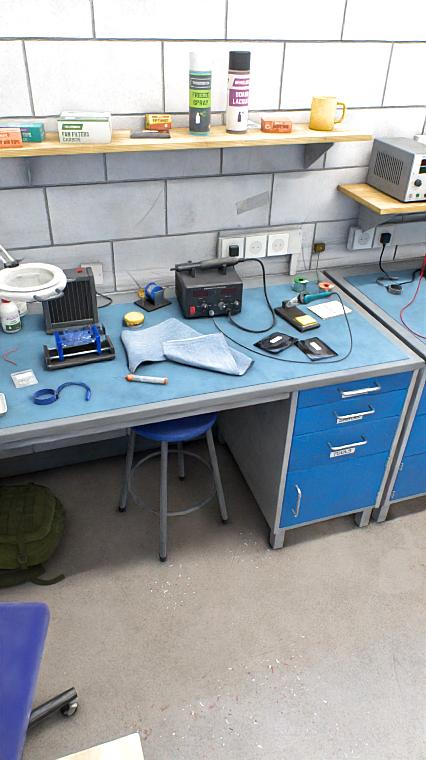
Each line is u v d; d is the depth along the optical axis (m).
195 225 1.988
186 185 1.896
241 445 2.177
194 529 2.140
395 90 1.939
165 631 1.793
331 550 2.074
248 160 1.915
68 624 1.805
